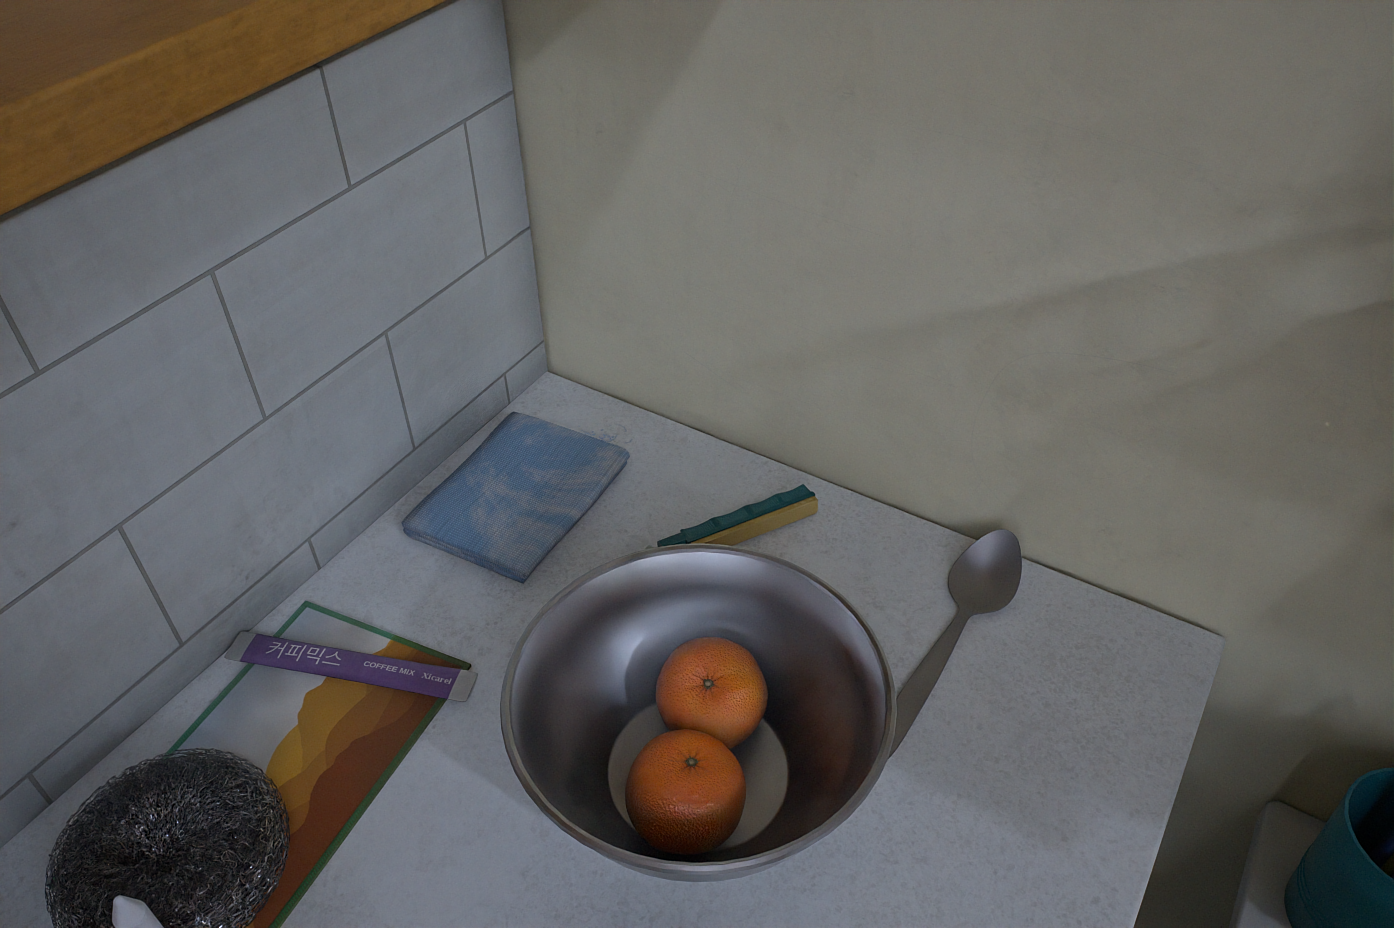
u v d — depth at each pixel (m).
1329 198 0.500
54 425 0.516
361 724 0.629
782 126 0.631
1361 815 0.663
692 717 0.582
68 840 0.534
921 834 0.579
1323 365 0.547
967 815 0.586
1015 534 0.723
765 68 0.614
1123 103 0.523
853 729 0.580
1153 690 0.644
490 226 0.745
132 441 0.557
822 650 0.611
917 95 0.576
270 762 0.611
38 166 0.254
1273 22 0.470
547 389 0.856
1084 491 0.672
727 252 0.709
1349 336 0.532
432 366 0.745
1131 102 0.521
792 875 0.563
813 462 0.784
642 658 0.636
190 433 0.587
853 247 0.655
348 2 0.313
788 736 0.615
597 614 0.619
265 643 0.663
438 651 0.667
